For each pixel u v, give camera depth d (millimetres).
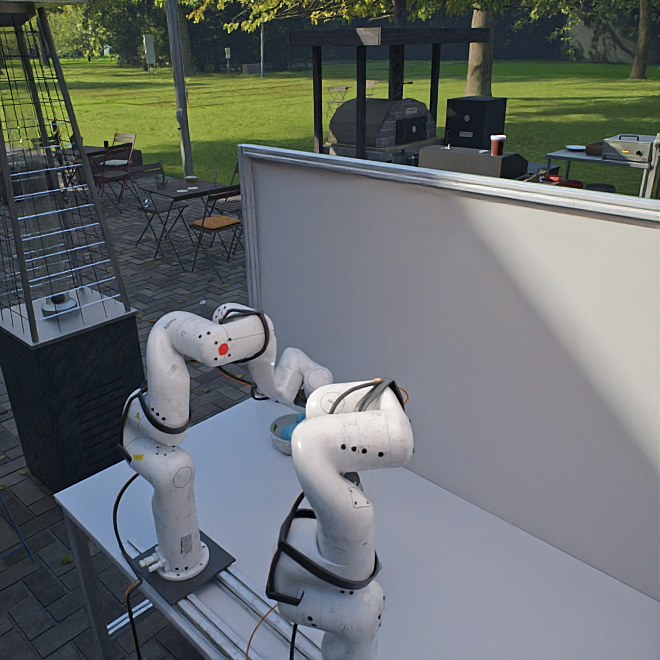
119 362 2783
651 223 1150
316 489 844
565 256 1286
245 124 16479
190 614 1323
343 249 1731
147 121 17669
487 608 1373
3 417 3582
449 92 25291
